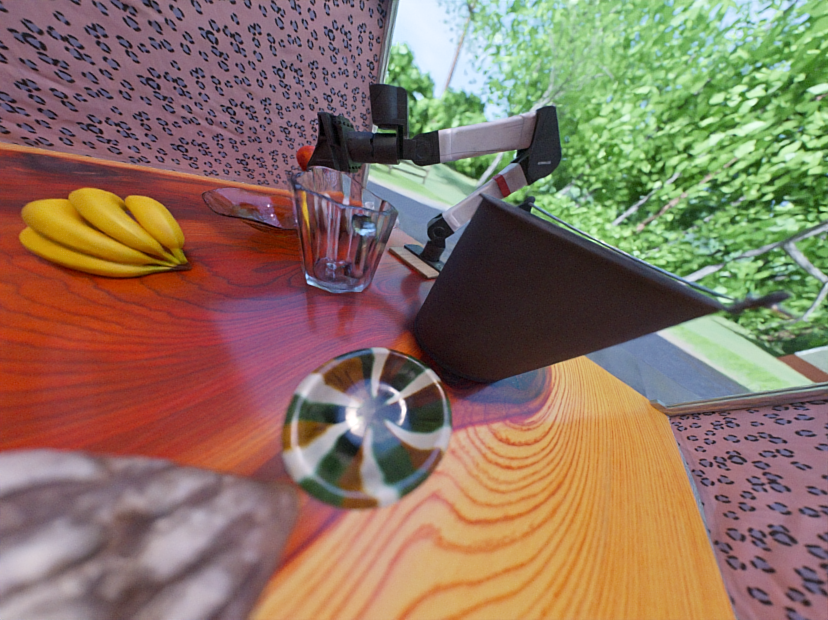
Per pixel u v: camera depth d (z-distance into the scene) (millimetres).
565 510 221
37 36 318
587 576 185
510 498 212
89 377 171
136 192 388
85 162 404
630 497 260
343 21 474
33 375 161
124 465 95
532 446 267
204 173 542
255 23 413
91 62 356
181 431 166
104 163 425
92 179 372
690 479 1275
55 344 180
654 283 124
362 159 406
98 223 218
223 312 260
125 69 377
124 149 444
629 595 185
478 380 316
